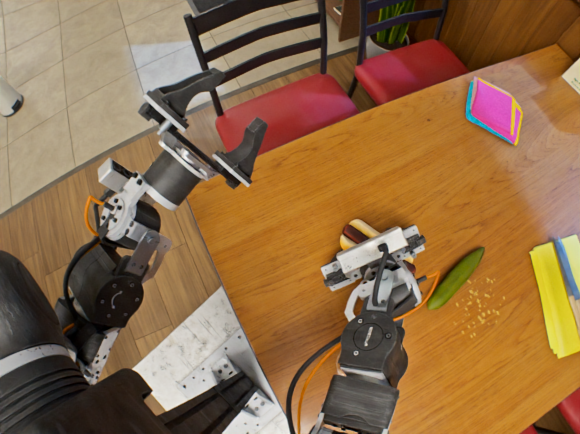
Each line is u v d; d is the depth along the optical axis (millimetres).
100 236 371
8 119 1726
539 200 690
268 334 620
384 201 697
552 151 733
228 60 1765
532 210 683
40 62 1874
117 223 370
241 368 835
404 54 1155
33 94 1778
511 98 756
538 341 589
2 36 2003
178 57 1790
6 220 1501
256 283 650
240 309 635
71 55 1868
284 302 638
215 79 361
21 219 1501
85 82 1773
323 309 632
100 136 1638
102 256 390
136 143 1613
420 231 675
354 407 345
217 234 683
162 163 383
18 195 1547
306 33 1821
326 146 740
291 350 609
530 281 632
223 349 852
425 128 752
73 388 190
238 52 1783
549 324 593
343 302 635
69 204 1519
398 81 1110
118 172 412
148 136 1623
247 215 694
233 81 1714
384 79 1114
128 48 1843
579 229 664
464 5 1214
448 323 614
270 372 597
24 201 1532
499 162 723
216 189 713
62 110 1714
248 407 791
